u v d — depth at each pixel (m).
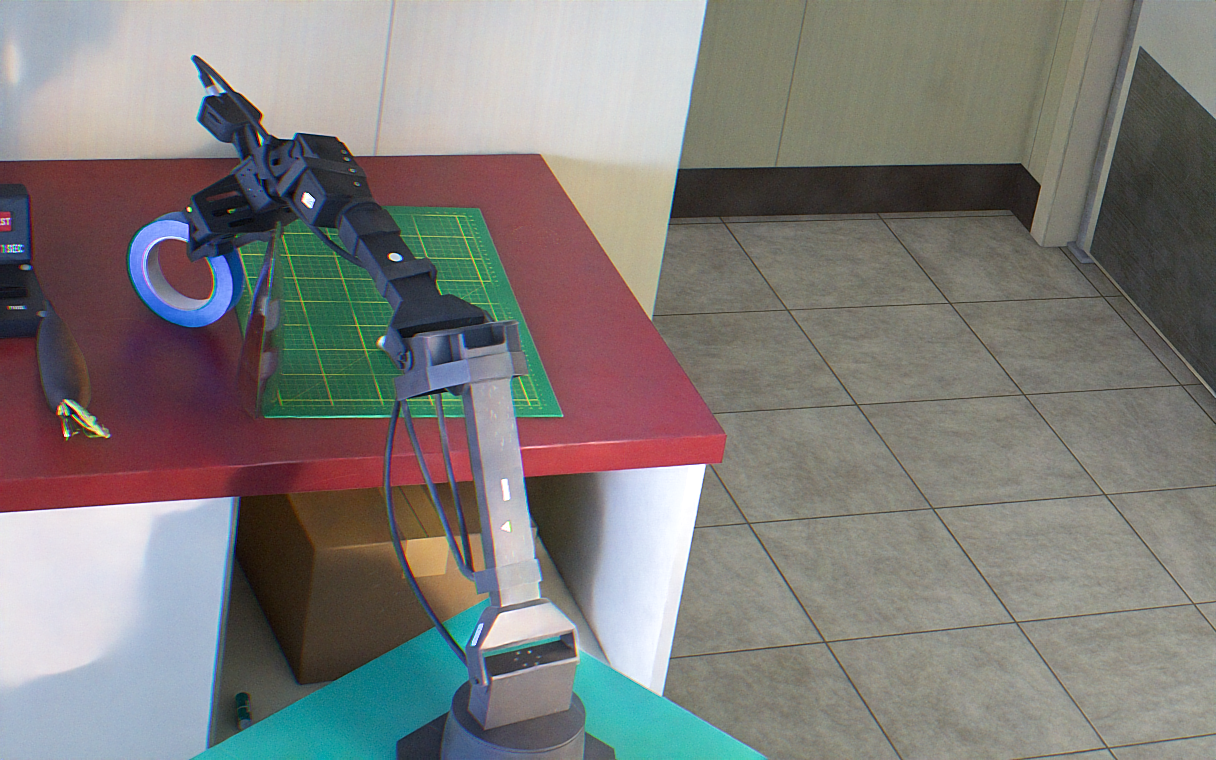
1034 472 5.100
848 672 4.476
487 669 2.802
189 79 3.435
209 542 3.022
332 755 2.865
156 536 2.990
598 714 3.014
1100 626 4.740
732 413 5.037
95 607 2.998
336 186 2.949
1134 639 4.731
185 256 3.289
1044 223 5.822
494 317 3.325
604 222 3.792
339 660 3.351
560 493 3.634
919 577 4.741
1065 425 5.262
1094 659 4.657
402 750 2.881
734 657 4.442
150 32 3.385
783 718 4.342
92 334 3.112
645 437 3.189
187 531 3.003
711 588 4.582
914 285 5.580
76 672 3.026
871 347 5.341
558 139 3.701
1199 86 5.437
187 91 3.442
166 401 3.037
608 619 3.513
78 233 3.278
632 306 3.422
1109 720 4.526
